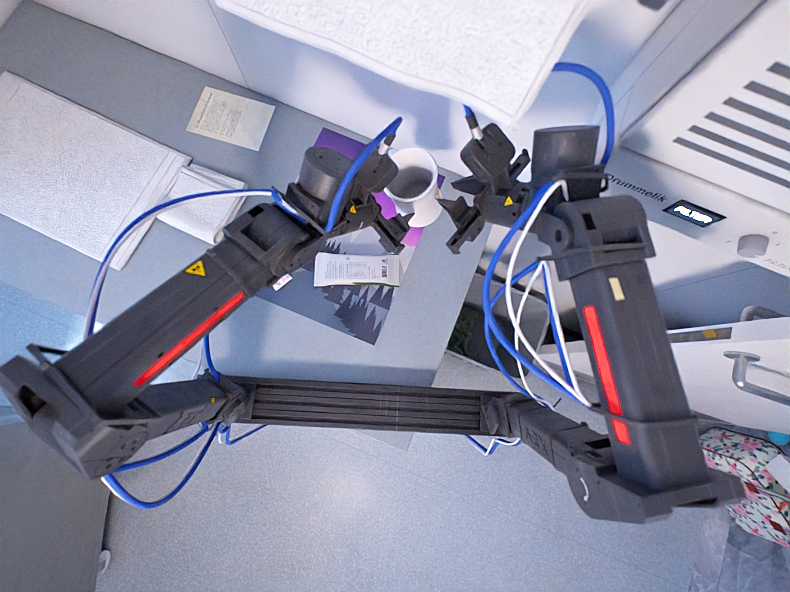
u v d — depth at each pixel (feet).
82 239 2.502
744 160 1.161
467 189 1.703
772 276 2.465
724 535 5.223
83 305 2.437
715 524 5.244
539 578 4.980
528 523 5.100
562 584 4.983
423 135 2.516
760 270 2.456
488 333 1.727
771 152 1.101
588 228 1.031
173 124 2.713
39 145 2.606
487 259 4.140
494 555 5.000
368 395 2.340
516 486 5.181
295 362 2.449
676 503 0.876
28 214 2.512
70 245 2.491
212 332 2.453
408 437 2.403
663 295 3.312
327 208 1.333
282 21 1.007
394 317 2.544
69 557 3.935
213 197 1.247
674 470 0.904
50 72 2.732
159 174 2.620
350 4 0.882
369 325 2.520
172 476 4.947
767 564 5.185
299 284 2.544
